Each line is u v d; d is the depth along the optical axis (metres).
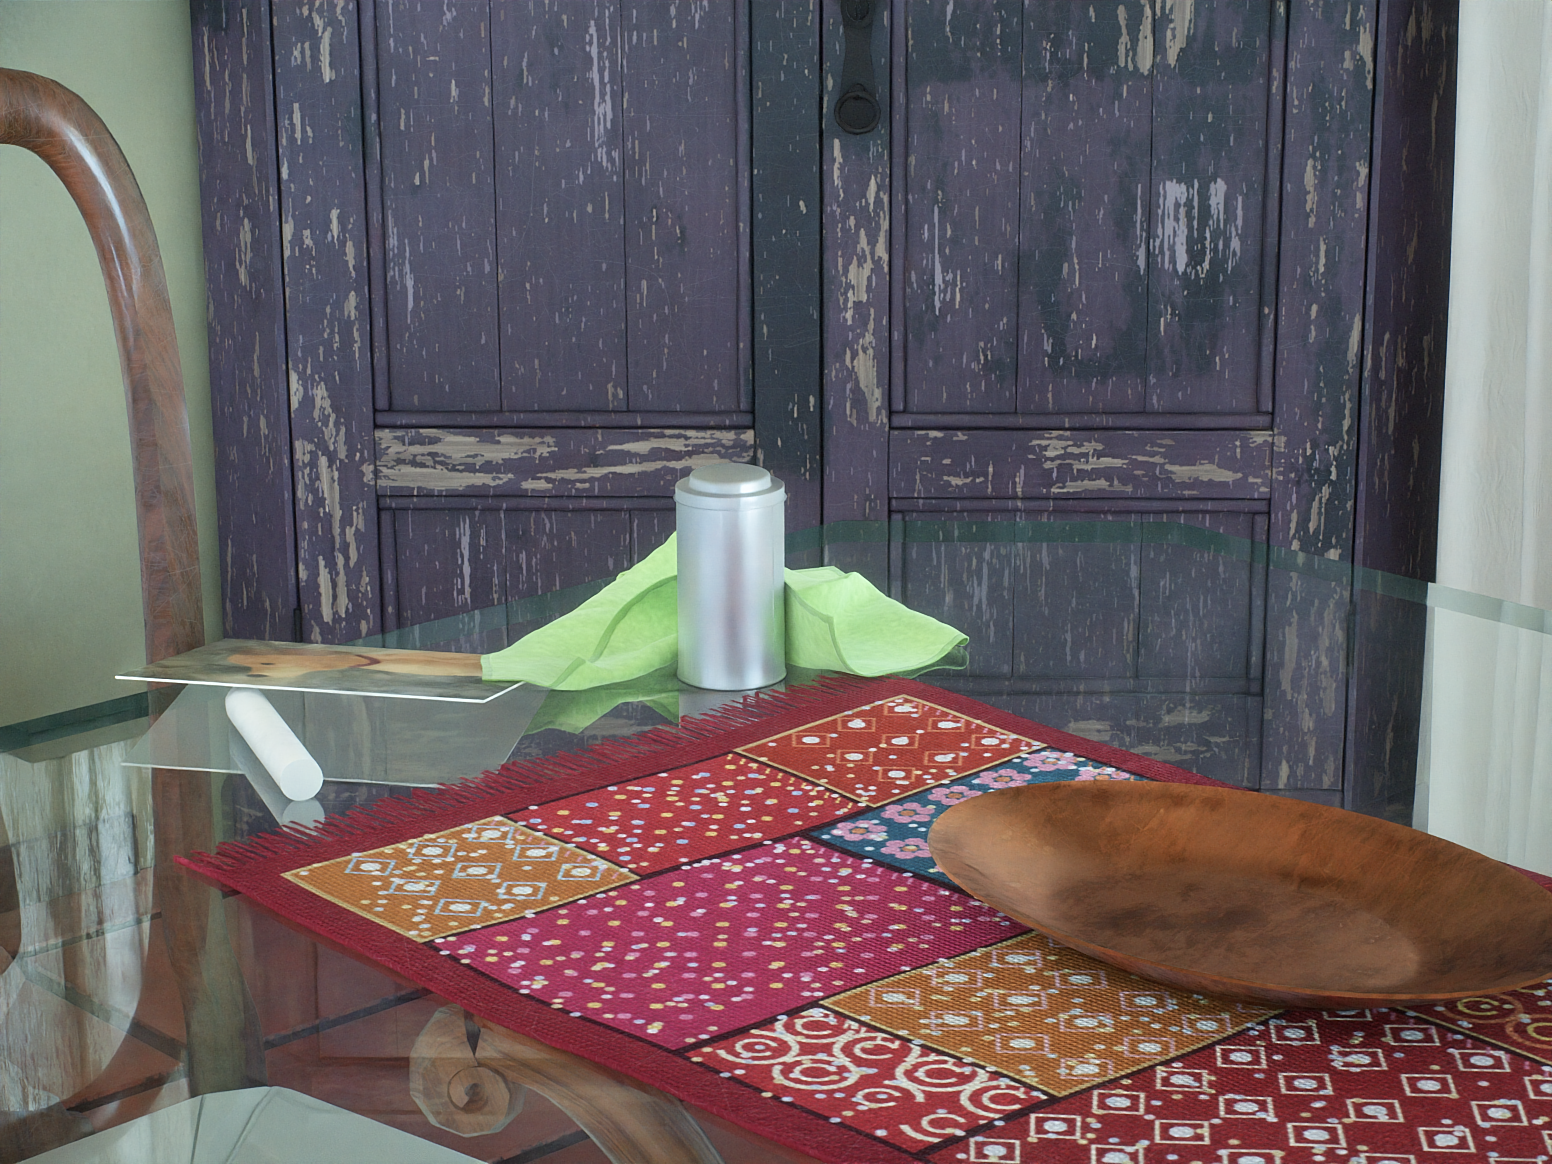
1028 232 3.357
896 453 3.411
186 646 1.808
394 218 3.375
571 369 3.412
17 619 3.423
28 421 3.385
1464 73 3.213
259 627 3.528
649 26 3.313
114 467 3.467
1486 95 3.219
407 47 3.327
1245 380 3.391
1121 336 3.383
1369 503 3.413
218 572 3.585
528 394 3.421
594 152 3.350
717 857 1.495
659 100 3.333
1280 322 3.360
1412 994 1.259
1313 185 3.321
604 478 3.429
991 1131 1.216
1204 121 3.320
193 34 3.404
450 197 3.367
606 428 3.419
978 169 3.341
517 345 3.407
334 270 3.378
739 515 1.717
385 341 3.402
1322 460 3.398
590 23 3.314
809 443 3.411
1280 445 3.395
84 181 1.774
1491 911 1.369
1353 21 3.275
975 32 3.303
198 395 3.522
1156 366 3.390
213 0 3.365
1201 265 3.360
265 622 3.517
